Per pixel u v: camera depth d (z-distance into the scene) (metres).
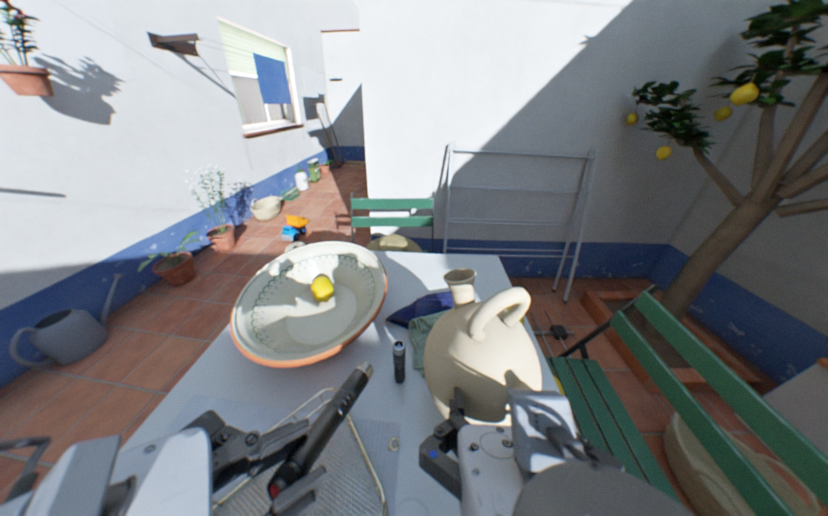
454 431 0.174
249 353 0.335
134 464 0.099
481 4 0.914
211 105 1.774
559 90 1.045
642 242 1.402
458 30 0.965
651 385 0.859
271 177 2.663
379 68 1.055
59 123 0.938
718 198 1.132
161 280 1.416
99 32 1.048
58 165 0.943
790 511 0.245
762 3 0.820
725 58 0.921
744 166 1.025
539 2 0.895
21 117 0.828
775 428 0.282
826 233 0.770
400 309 0.533
